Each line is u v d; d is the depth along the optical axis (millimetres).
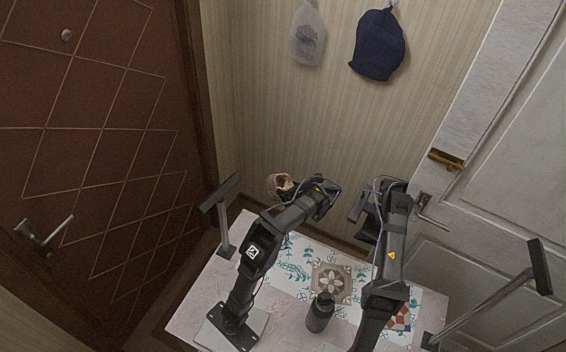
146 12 1024
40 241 919
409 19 1097
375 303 809
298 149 1785
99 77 960
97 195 1141
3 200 816
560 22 621
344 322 1148
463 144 920
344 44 1271
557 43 649
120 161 1184
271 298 1190
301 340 1104
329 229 2155
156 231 1595
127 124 1146
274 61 1476
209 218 2142
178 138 1468
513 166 886
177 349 1727
